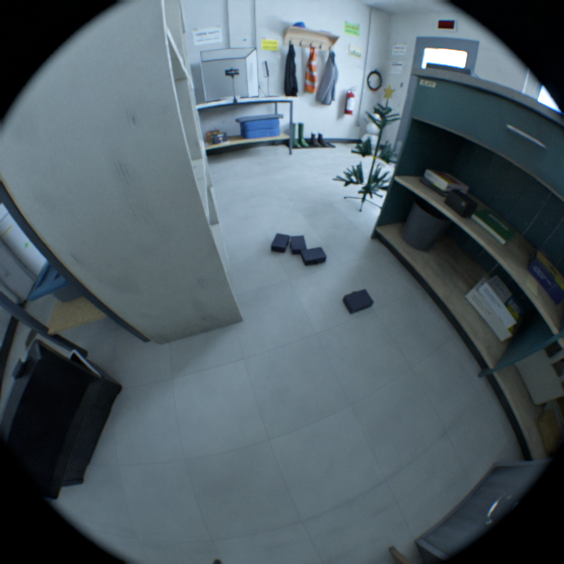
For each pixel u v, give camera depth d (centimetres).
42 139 12.4
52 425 23.8
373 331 74.7
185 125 60.3
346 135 287.8
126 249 35.9
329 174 183.4
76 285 37.8
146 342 70.5
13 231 64.2
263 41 142.0
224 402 57.9
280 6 102.9
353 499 36.4
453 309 68.6
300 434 51.6
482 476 29.3
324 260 98.8
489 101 25.2
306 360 68.1
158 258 41.4
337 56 174.3
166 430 49.6
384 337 72.8
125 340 70.1
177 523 28.5
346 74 199.7
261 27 125.1
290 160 213.6
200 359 67.5
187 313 61.4
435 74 34.6
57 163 16.9
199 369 65.0
